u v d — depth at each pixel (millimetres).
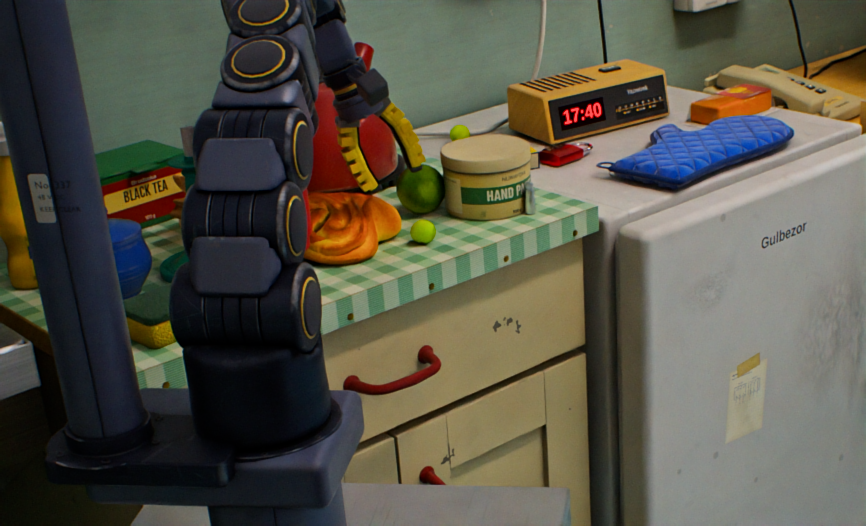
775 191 1737
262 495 984
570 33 2195
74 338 940
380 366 1503
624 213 1662
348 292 1432
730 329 1762
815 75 2517
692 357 1727
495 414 1644
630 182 1758
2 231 1460
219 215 950
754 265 1754
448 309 1543
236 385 959
